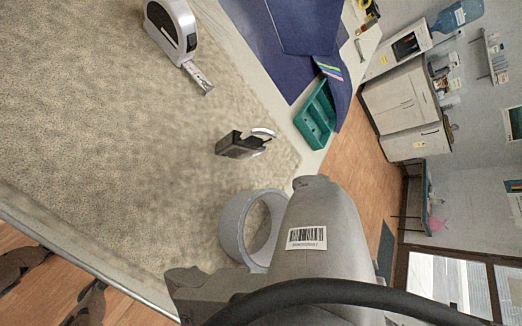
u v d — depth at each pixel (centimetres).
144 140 20.1
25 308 56.7
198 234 22.2
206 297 7.8
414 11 203.7
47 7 16.3
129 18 20.8
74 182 16.0
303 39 45.2
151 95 21.2
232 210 22.0
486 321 170.5
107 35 19.2
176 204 21.2
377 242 235.8
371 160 265.1
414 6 200.9
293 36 42.6
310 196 9.1
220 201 24.7
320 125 42.3
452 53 192.2
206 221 23.1
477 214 238.4
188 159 22.9
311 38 47.5
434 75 211.2
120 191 18.0
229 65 29.2
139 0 21.8
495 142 244.8
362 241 6.6
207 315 7.7
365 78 250.5
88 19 18.3
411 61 227.4
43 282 60.4
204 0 28.6
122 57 19.9
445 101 227.8
